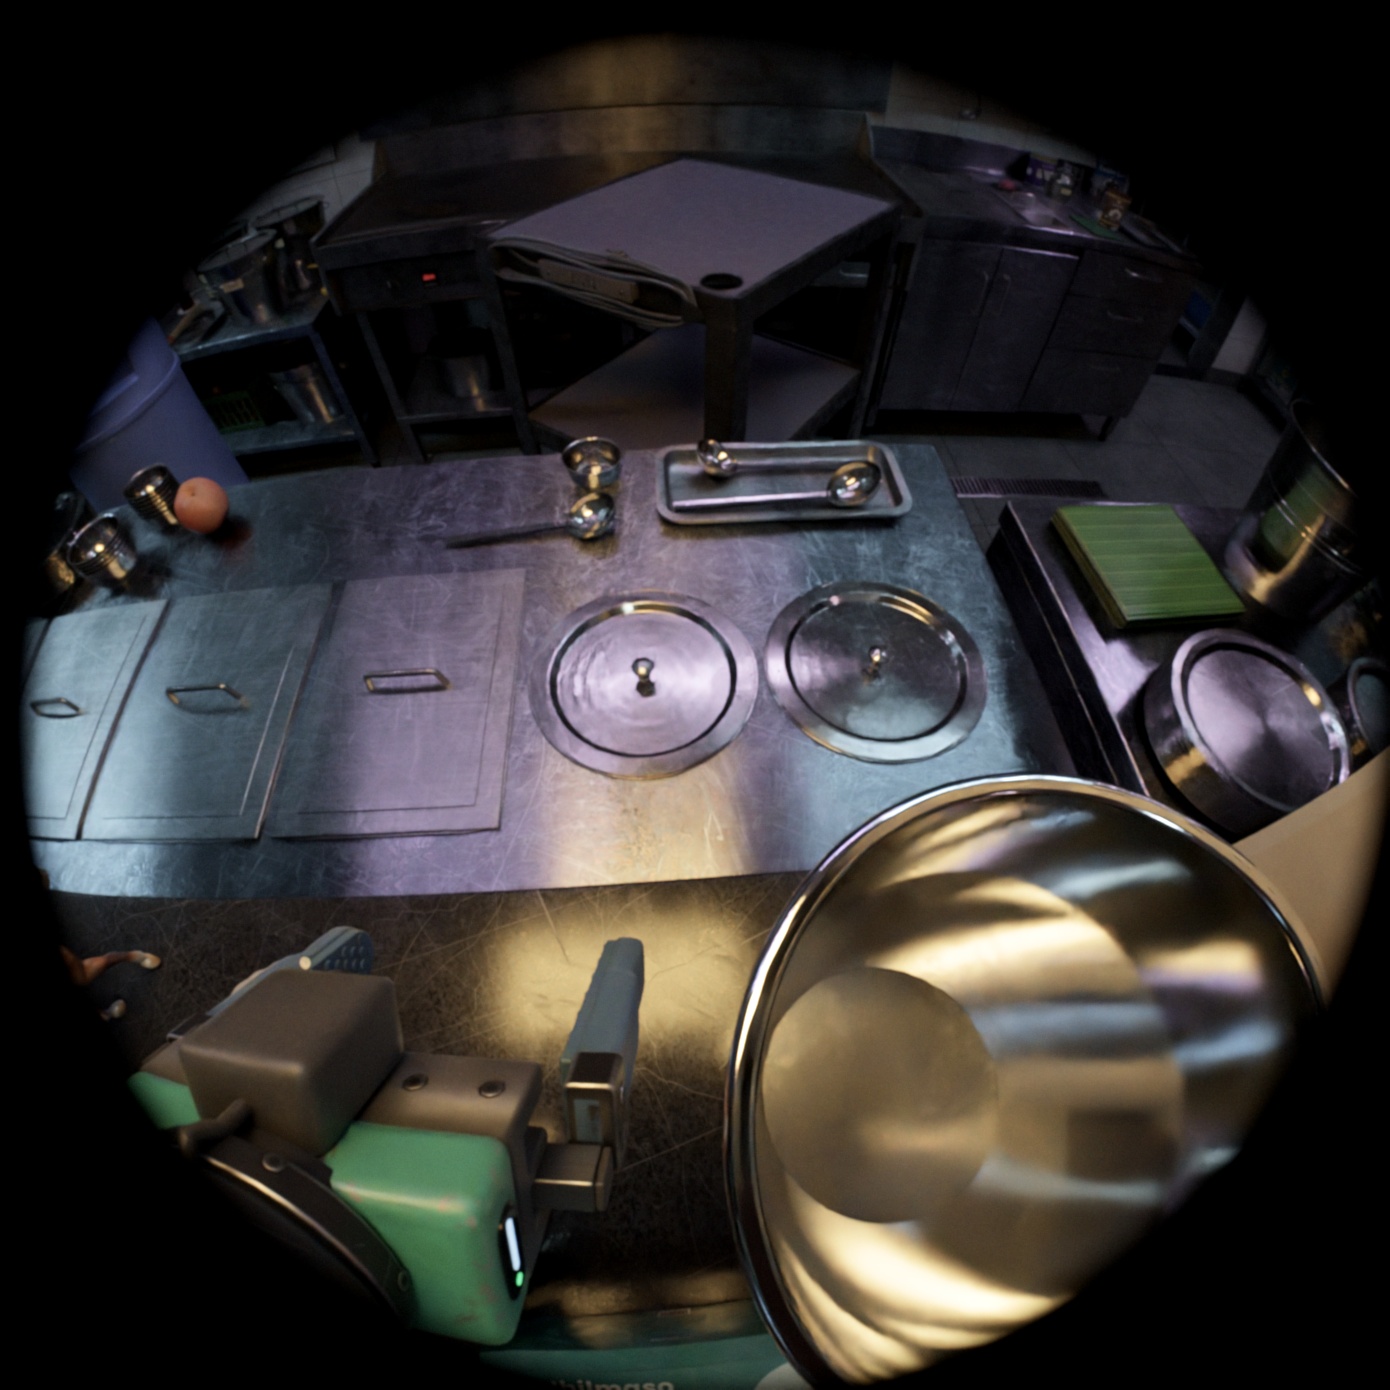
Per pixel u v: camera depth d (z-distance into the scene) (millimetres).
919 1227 294
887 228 1103
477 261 1006
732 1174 140
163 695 658
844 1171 319
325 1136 79
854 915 282
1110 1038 261
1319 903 268
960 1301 210
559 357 2247
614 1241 307
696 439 1265
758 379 1398
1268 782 598
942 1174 317
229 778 604
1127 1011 250
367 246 1494
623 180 1153
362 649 695
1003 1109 330
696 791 616
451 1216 73
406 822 587
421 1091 97
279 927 393
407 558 785
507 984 381
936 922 313
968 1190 309
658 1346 238
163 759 614
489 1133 88
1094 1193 233
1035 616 859
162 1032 349
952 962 343
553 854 580
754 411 1325
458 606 731
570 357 2252
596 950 394
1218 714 644
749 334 885
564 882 566
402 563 780
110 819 575
